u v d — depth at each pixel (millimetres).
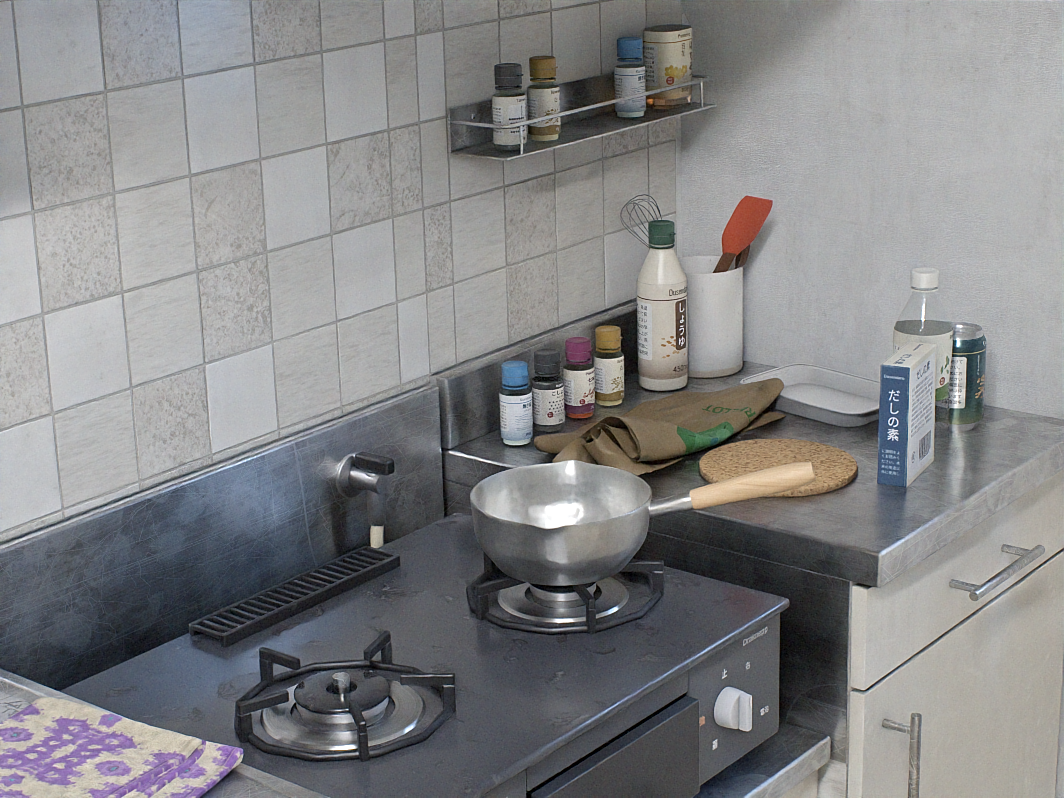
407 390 2499
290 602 2180
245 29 2191
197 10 2133
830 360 2817
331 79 2305
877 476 2381
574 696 1970
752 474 2130
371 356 2435
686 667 2040
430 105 2444
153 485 2196
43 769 1725
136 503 2159
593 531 2088
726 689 2125
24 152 1989
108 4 2040
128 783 1698
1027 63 2526
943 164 2634
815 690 2279
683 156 2884
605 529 2093
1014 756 2604
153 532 2185
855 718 2257
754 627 2133
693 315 2776
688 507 2145
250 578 2313
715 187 2864
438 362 2534
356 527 2441
